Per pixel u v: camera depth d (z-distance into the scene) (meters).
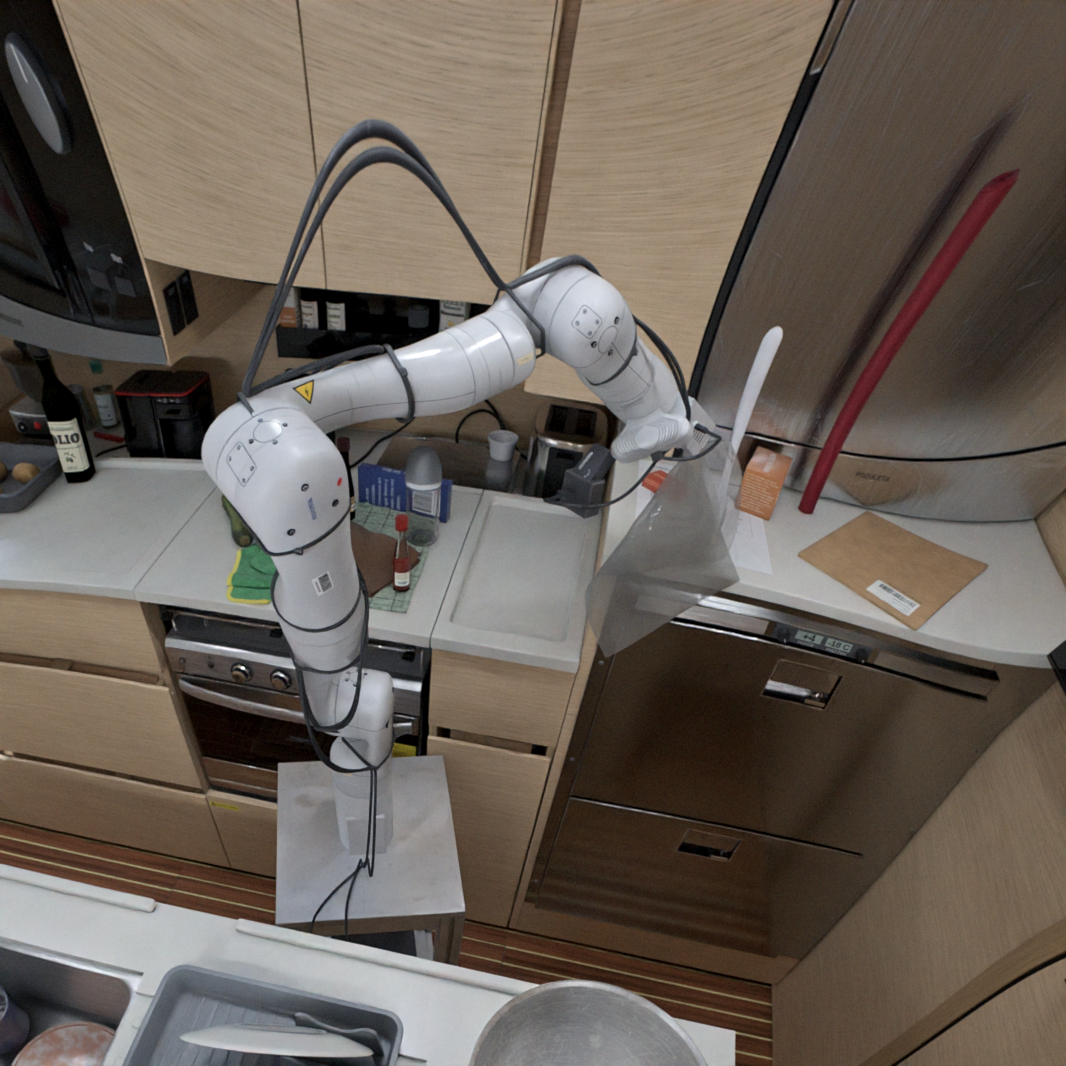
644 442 0.707
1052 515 1.100
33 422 1.533
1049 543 1.081
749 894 1.535
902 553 1.064
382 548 1.285
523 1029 0.763
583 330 0.556
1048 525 1.097
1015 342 0.983
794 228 0.922
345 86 0.933
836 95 0.879
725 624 1.039
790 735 1.168
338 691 0.920
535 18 0.880
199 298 1.248
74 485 1.502
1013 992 0.912
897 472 1.087
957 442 1.048
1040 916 0.911
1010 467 1.069
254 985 0.796
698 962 1.848
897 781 1.181
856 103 0.881
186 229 1.056
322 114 0.949
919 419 1.032
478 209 0.956
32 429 1.548
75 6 0.992
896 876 1.351
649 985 1.876
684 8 0.865
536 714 1.290
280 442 0.503
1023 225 0.931
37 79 1.019
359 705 0.920
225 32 0.949
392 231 0.991
